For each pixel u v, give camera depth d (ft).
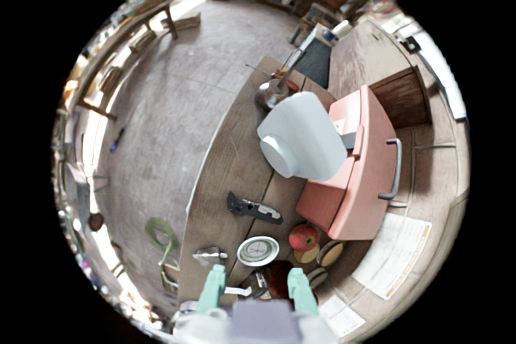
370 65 0.632
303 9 3.989
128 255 2.013
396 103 0.595
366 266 0.601
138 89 2.584
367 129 0.494
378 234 0.716
